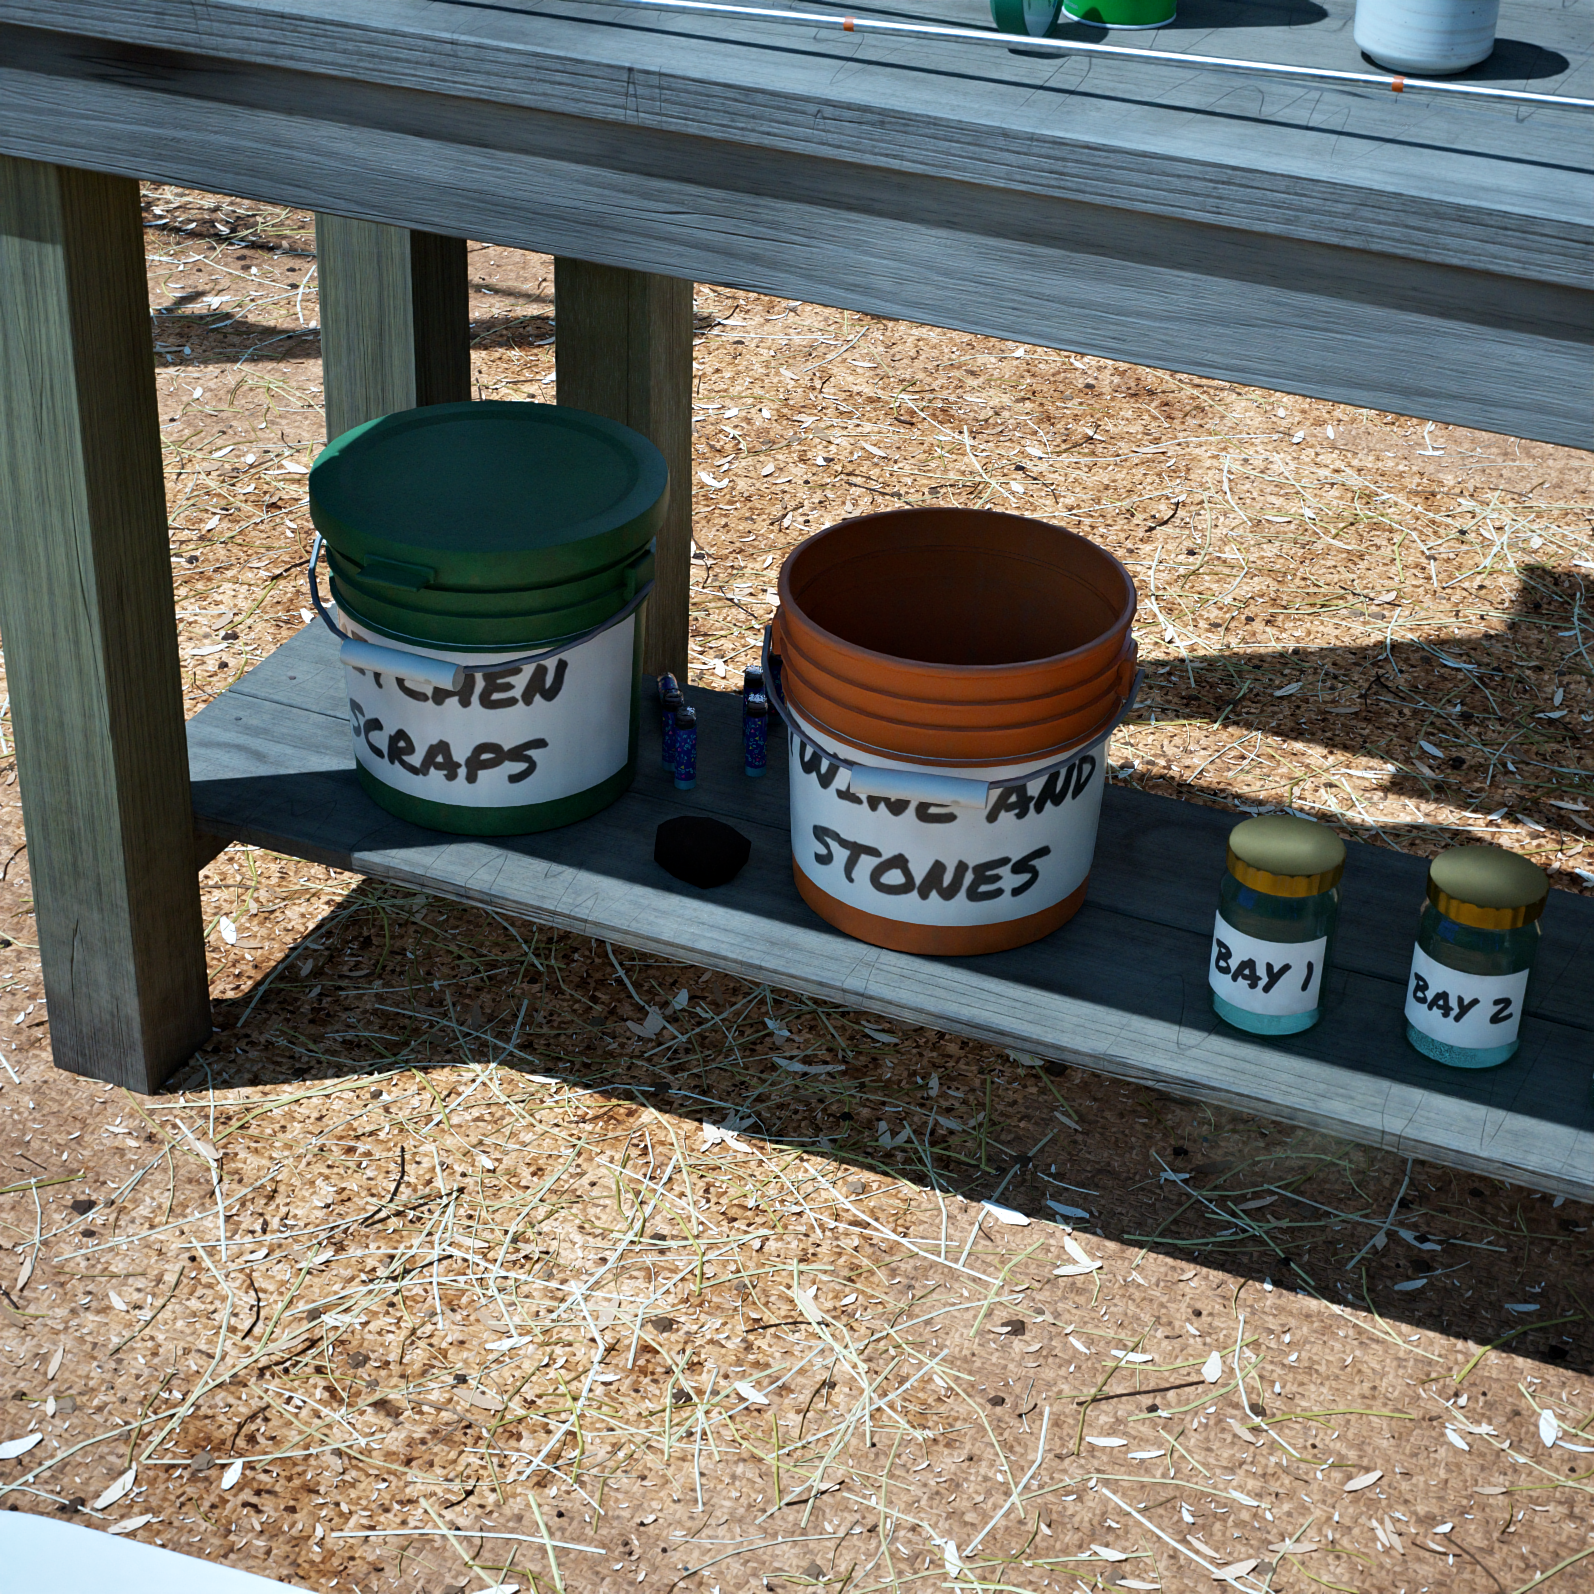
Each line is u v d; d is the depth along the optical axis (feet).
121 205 6.483
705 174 5.573
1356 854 7.346
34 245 6.360
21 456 6.650
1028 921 6.921
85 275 6.421
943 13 5.799
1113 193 5.235
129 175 6.096
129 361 6.649
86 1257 6.927
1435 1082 6.555
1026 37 5.362
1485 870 6.486
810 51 5.574
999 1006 6.758
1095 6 5.729
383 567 6.882
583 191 5.693
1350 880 7.245
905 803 6.696
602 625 7.031
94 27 5.920
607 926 7.015
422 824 7.319
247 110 5.908
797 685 6.793
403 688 7.118
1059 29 5.732
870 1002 6.809
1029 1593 6.121
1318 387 5.287
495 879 7.147
